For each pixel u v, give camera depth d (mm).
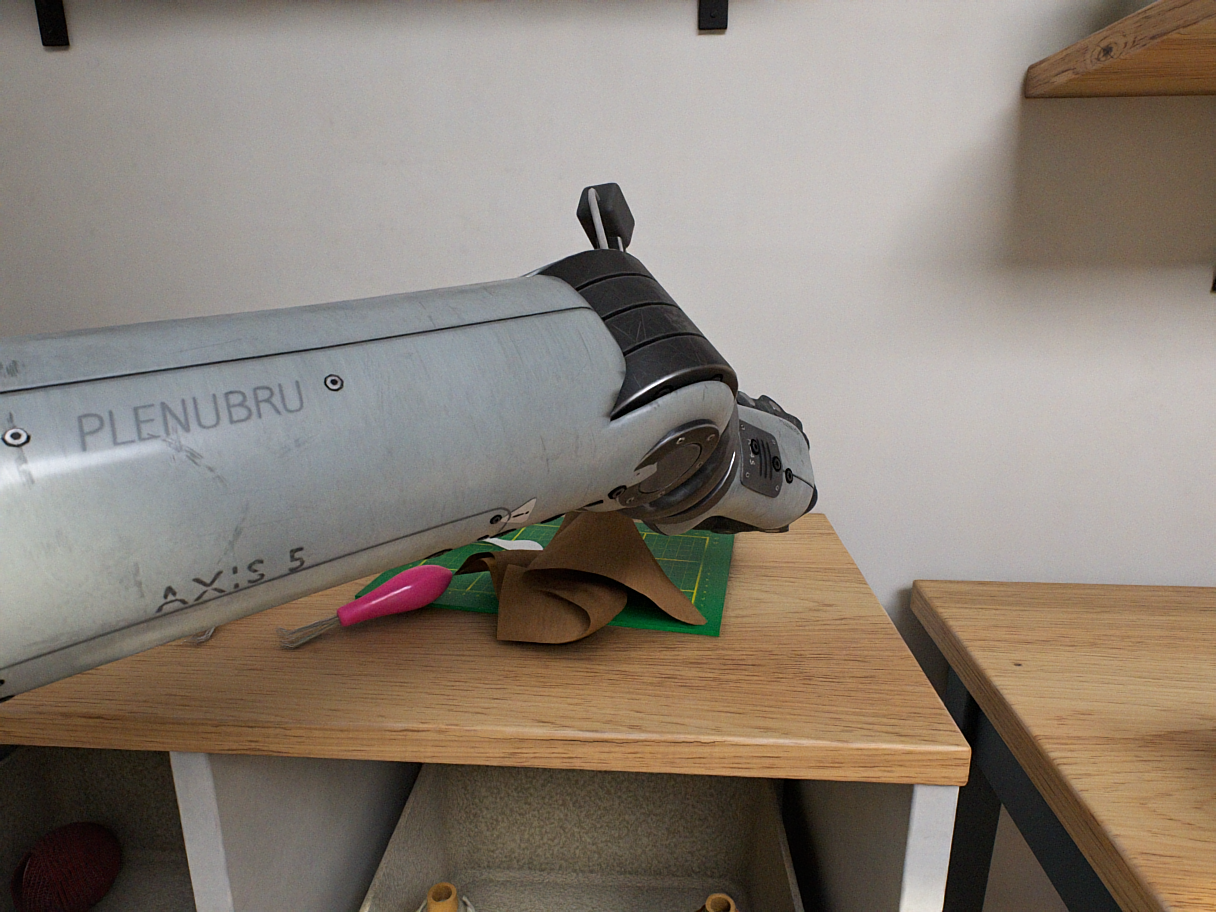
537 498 212
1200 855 365
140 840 759
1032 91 570
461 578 526
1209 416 639
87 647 150
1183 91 559
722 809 709
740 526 505
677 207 627
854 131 602
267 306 673
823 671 415
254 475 158
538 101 613
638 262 259
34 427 138
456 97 617
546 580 457
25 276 682
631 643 445
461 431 187
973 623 592
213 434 154
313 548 171
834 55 589
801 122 603
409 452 179
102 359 152
